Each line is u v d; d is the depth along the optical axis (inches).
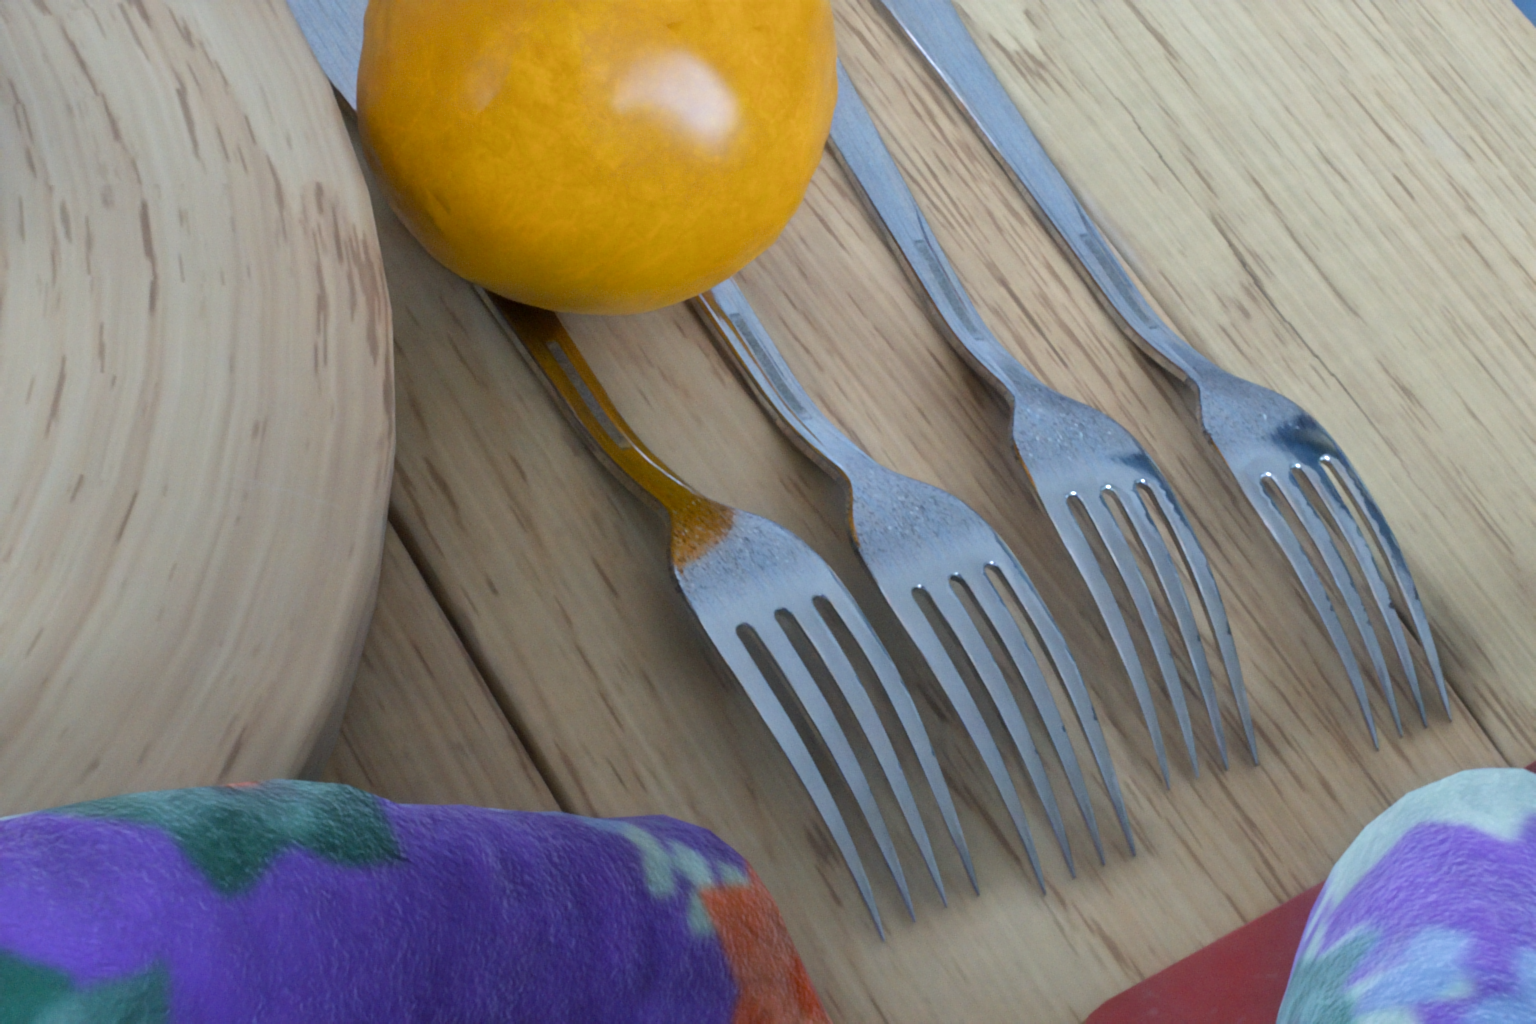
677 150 13.59
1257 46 19.36
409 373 14.62
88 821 9.88
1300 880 14.52
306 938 10.17
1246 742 14.91
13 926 9.34
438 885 10.80
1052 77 18.25
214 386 12.28
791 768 13.36
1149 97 18.50
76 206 12.67
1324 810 14.91
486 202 13.71
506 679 13.58
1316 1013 9.26
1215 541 15.95
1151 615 14.84
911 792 13.62
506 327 14.99
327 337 12.70
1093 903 13.95
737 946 12.24
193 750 11.05
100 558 11.48
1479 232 18.89
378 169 14.22
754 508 14.86
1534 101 20.25
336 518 12.05
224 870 10.02
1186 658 15.27
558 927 11.32
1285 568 16.01
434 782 13.04
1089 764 14.53
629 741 13.59
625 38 13.32
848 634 13.94
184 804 10.18
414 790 12.97
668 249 14.00
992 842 13.97
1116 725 14.77
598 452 14.61
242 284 12.73
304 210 13.16
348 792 10.81
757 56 13.65
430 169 13.79
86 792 10.75
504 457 14.48
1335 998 9.19
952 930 13.54
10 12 13.33
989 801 14.14
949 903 13.63
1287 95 19.10
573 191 13.61
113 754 10.90
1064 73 18.33
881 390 15.78
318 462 12.22
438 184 13.79
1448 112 19.72
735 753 13.77
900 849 13.74
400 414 14.42
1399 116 19.45
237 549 11.76
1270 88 19.08
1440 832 9.85
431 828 10.98
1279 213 18.18
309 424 12.34
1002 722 14.03
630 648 13.96
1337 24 19.93
